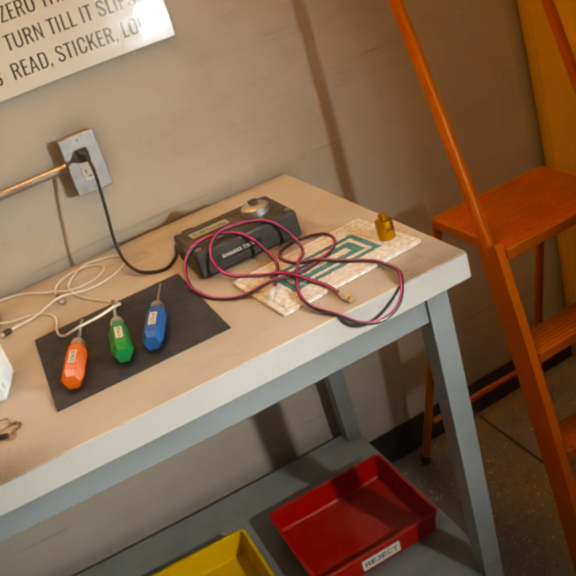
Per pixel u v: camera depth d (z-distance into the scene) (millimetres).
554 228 1392
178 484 1860
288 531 1712
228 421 1094
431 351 1234
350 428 1932
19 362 1245
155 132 1581
